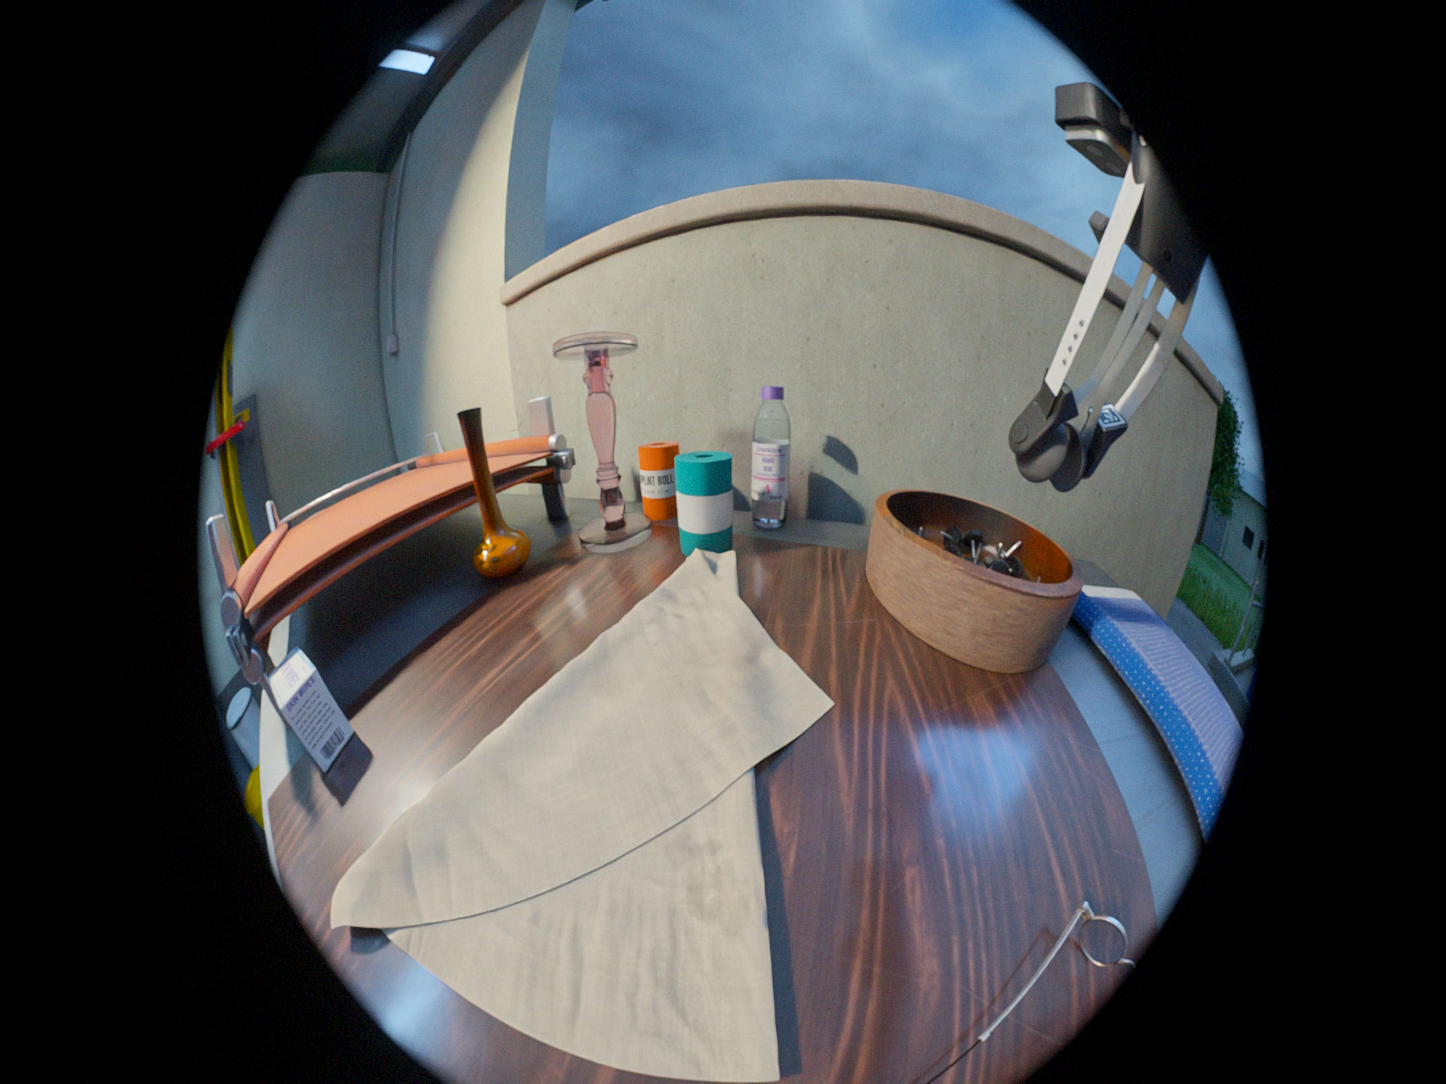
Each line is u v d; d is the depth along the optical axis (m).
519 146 0.360
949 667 0.196
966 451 0.395
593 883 0.090
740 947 0.072
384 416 0.892
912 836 0.104
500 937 0.057
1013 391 0.331
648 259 0.422
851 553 0.369
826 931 0.077
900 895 0.083
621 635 0.230
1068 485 0.114
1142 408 0.207
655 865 0.101
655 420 0.538
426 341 0.646
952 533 0.333
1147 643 0.123
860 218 0.314
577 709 0.171
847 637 0.237
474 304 0.543
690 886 0.095
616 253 0.428
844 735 0.161
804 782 0.138
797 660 0.218
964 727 0.150
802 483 0.504
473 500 0.303
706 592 0.293
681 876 0.098
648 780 0.135
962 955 0.050
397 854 0.056
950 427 0.392
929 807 0.114
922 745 0.146
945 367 0.361
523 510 0.552
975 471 0.400
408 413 0.829
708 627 0.246
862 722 0.167
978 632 0.182
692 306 0.439
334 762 0.071
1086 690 0.138
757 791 0.136
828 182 0.291
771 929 0.080
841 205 0.304
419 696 0.152
